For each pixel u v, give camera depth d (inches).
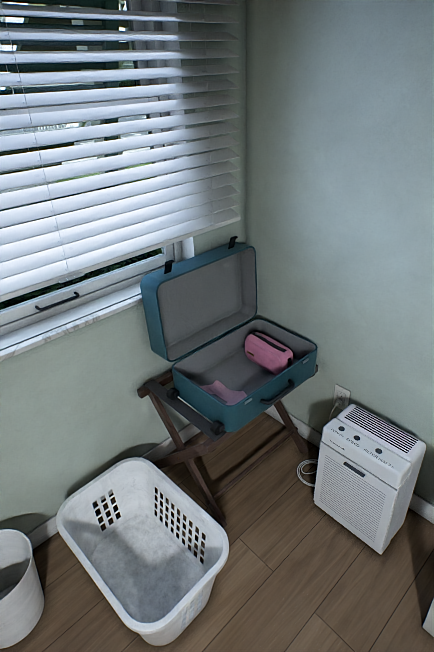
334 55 51.45
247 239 74.18
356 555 63.77
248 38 59.15
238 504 71.49
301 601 58.74
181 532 63.75
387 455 56.59
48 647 55.48
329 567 62.41
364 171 54.03
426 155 48.12
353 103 51.88
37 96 43.20
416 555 63.59
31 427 58.39
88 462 68.11
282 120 60.00
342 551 64.32
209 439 58.00
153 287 58.32
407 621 56.49
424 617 56.85
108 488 65.55
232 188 65.65
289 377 63.31
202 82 56.09
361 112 51.58
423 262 52.92
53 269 50.36
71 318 57.06
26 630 56.17
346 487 62.41
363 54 49.05
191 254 67.92
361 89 50.60
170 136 54.72
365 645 54.39
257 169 66.61
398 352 60.48
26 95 42.80
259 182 67.30
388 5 45.54
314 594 59.43
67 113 45.72
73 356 58.81
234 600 59.10
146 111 50.44
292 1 52.81
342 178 56.59
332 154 56.35
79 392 61.78
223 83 57.58
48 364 56.59
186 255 69.04
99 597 60.14
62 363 58.01
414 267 54.00
